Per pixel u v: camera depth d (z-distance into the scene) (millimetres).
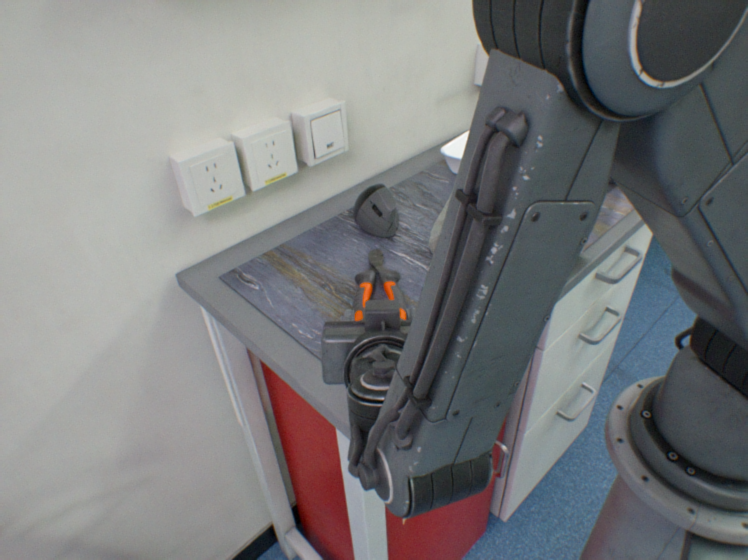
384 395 346
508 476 1182
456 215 230
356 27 850
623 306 1186
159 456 954
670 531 522
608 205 888
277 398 955
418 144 1088
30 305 679
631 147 221
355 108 924
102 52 612
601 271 948
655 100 174
